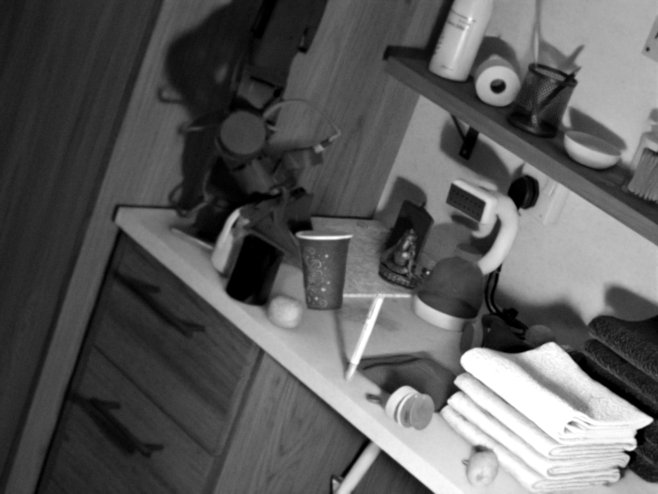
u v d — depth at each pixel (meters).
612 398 2.621
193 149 3.007
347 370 2.634
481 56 3.192
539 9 3.107
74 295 2.991
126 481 2.952
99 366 3.003
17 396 3.071
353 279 3.009
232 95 2.683
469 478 2.451
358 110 3.207
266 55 2.736
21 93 3.075
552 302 3.081
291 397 2.849
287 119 3.110
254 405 2.803
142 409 2.925
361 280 3.018
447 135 3.243
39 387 3.036
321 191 3.245
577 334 3.045
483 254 3.184
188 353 2.849
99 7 2.931
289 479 2.939
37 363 3.035
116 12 2.900
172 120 2.948
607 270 3.006
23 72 3.072
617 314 2.991
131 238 2.949
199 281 2.801
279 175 2.682
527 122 3.026
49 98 3.019
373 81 3.197
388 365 2.709
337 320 2.832
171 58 2.886
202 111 2.980
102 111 2.920
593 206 3.026
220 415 2.797
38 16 3.046
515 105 3.119
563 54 3.071
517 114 3.035
